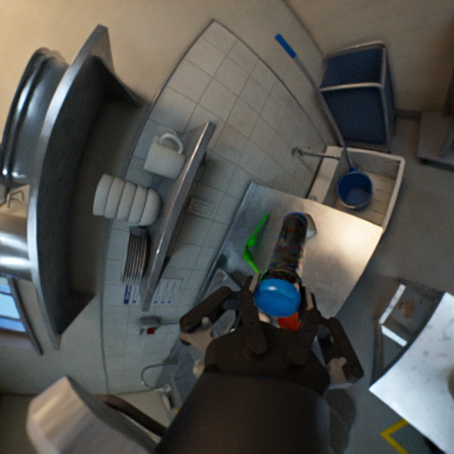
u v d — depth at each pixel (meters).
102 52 0.172
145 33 0.294
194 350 0.921
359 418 0.442
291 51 0.352
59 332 0.329
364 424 0.387
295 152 0.870
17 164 0.150
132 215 0.357
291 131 0.818
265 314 0.603
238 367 0.068
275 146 0.801
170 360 1.004
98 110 0.350
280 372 0.065
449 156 0.367
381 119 0.591
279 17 0.440
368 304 0.812
